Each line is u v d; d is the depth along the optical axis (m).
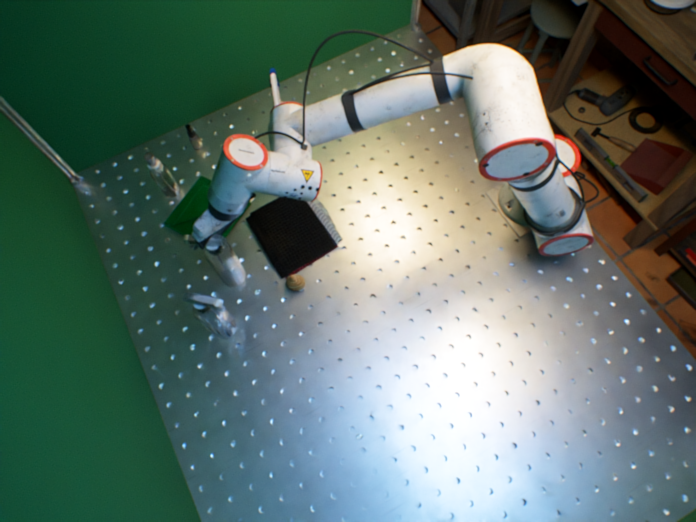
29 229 0.993
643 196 2.085
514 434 1.145
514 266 1.299
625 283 1.270
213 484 1.130
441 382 1.195
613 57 2.570
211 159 1.463
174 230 1.375
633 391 1.170
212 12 1.249
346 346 1.237
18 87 1.166
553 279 1.282
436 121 1.482
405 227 1.354
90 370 0.939
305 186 0.948
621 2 1.680
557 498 1.092
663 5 1.602
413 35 1.612
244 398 1.199
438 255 1.319
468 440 1.144
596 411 1.157
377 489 1.113
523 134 0.752
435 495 1.104
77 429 0.786
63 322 0.930
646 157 2.209
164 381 1.223
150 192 1.428
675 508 1.077
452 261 1.311
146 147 1.488
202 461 1.150
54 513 0.631
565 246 1.142
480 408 1.169
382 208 1.392
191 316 1.283
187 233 1.362
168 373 1.230
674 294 2.197
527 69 0.810
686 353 1.198
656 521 1.069
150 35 1.219
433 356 1.231
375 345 1.235
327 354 1.232
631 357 1.200
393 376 1.205
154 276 1.329
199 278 1.322
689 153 2.139
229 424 1.178
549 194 0.947
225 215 0.997
